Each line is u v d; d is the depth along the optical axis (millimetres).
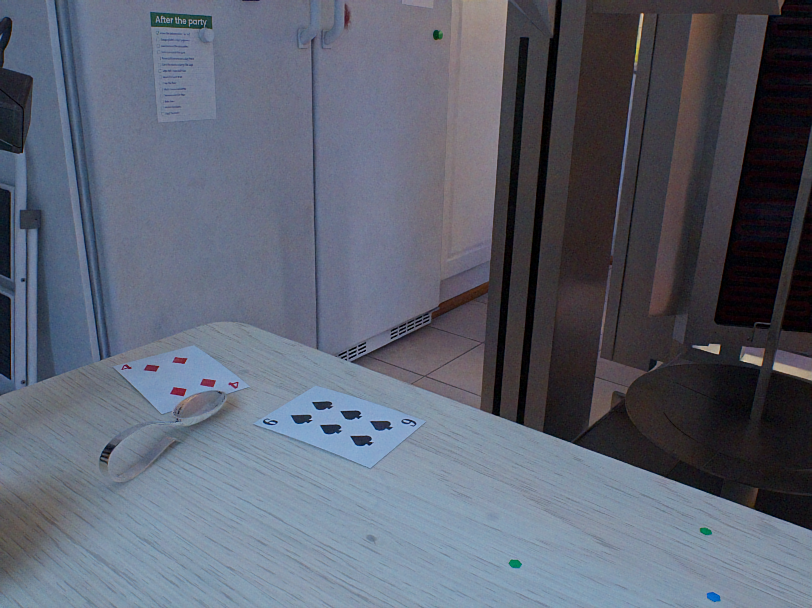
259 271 1759
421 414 462
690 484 1294
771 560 336
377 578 320
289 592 310
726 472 1006
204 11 1467
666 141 1535
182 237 1554
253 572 321
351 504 371
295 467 401
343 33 1800
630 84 1255
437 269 2403
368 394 486
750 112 1415
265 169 1698
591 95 1151
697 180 1510
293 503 370
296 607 302
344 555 334
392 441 428
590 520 363
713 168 1462
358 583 317
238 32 1546
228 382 494
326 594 310
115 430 433
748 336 1585
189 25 1446
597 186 1250
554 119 1150
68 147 1381
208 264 1628
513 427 449
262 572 322
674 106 1506
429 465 407
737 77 1397
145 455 403
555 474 401
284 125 1714
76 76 1325
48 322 1618
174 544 338
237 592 309
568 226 1199
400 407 470
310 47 1724
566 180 1164
